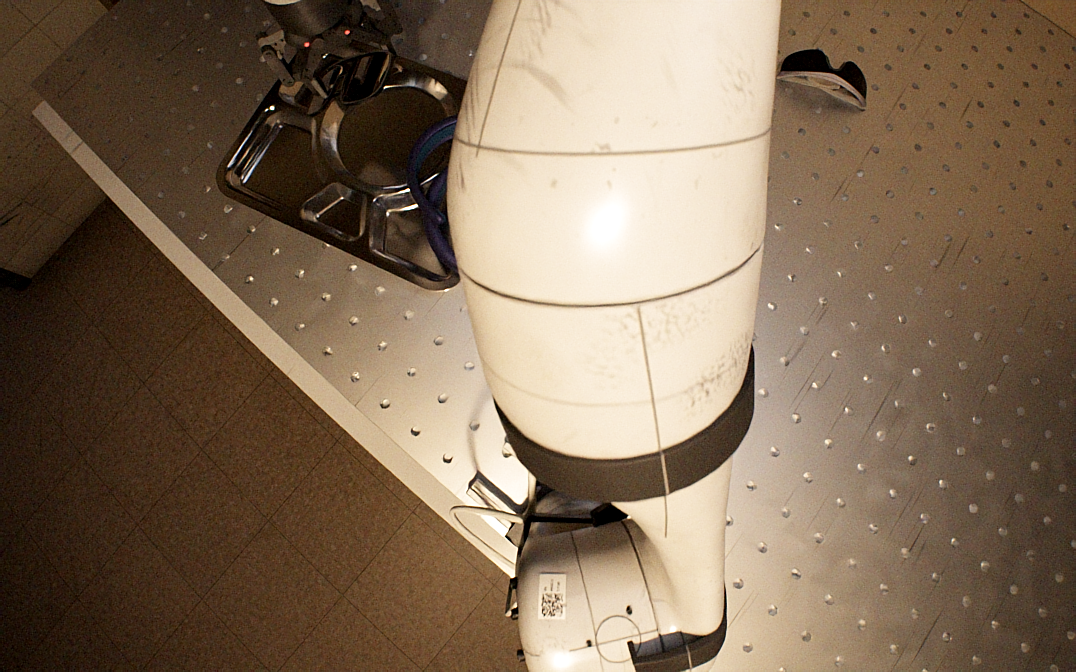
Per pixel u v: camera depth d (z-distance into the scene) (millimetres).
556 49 103
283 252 655
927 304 638
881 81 724
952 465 587
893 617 545
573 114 102
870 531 580
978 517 571
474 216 120
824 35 744
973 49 751
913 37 747
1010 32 755
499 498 564
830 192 677
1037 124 711
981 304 639
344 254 654
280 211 643
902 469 587
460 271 143
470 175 120
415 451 594
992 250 658
